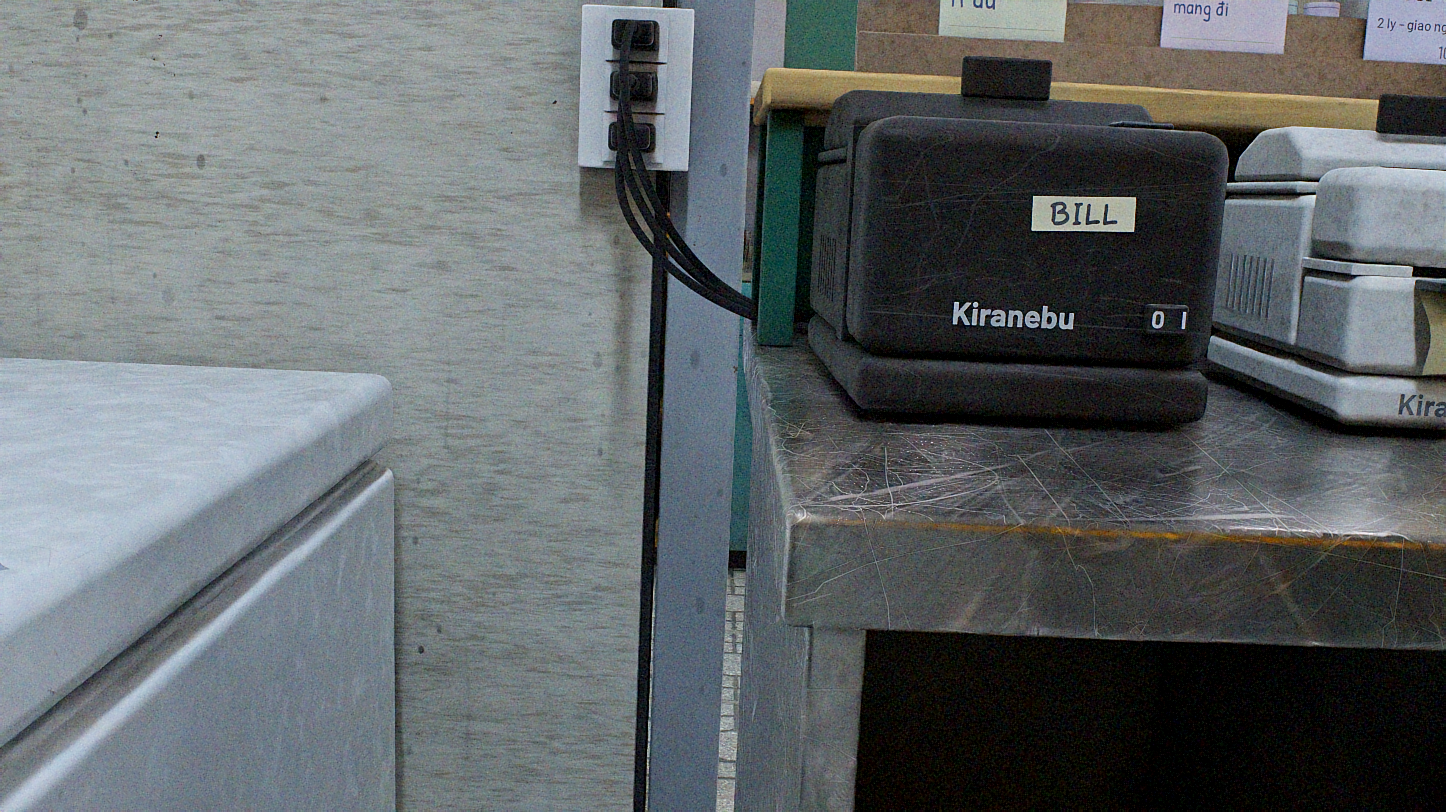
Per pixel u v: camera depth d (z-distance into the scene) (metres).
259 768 0.673
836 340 0.556
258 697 0.667
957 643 0.899
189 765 0.578
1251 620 0.352
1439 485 0.418
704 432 1.015
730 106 0.971
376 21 0.960
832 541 0.348
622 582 1.037
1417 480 0.424
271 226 0.987
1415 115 0.557
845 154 0.538
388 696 0.954
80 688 0.505
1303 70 0.679
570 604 1.040
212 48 0.964
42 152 0.977
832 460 0.415
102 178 0.981
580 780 1.067
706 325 1.000
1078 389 0.484
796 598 0.351
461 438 1.016
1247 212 0.613
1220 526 0.351
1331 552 0.348
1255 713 0.741
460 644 1.046
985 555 0.348
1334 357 0.508
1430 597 0.350
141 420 0.721
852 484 0.382
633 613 1.041
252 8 0.959
